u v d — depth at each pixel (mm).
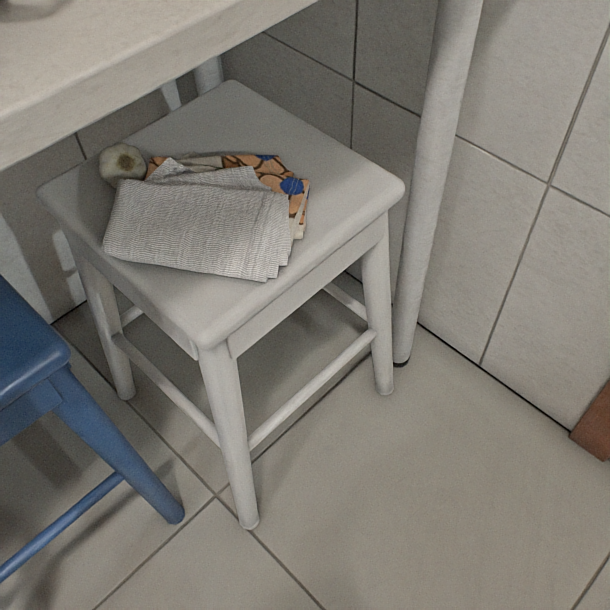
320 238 622
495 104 714
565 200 723
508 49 662
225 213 605
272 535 892
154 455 968
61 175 687
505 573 855
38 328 564
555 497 916
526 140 713
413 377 1040
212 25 311
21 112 264
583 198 704
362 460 956
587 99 632
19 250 984
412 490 926
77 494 935
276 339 1092
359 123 901
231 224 597
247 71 1026
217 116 743
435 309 1042
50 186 675
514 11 633
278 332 1101
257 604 839
